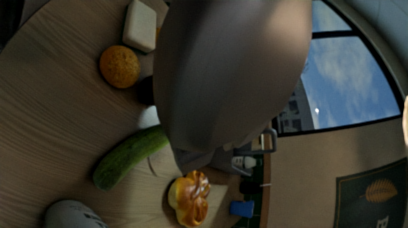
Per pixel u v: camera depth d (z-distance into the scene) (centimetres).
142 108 25.5
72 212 8.3
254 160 56.5
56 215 6.9
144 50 24.8
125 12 21.2
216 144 6.6
